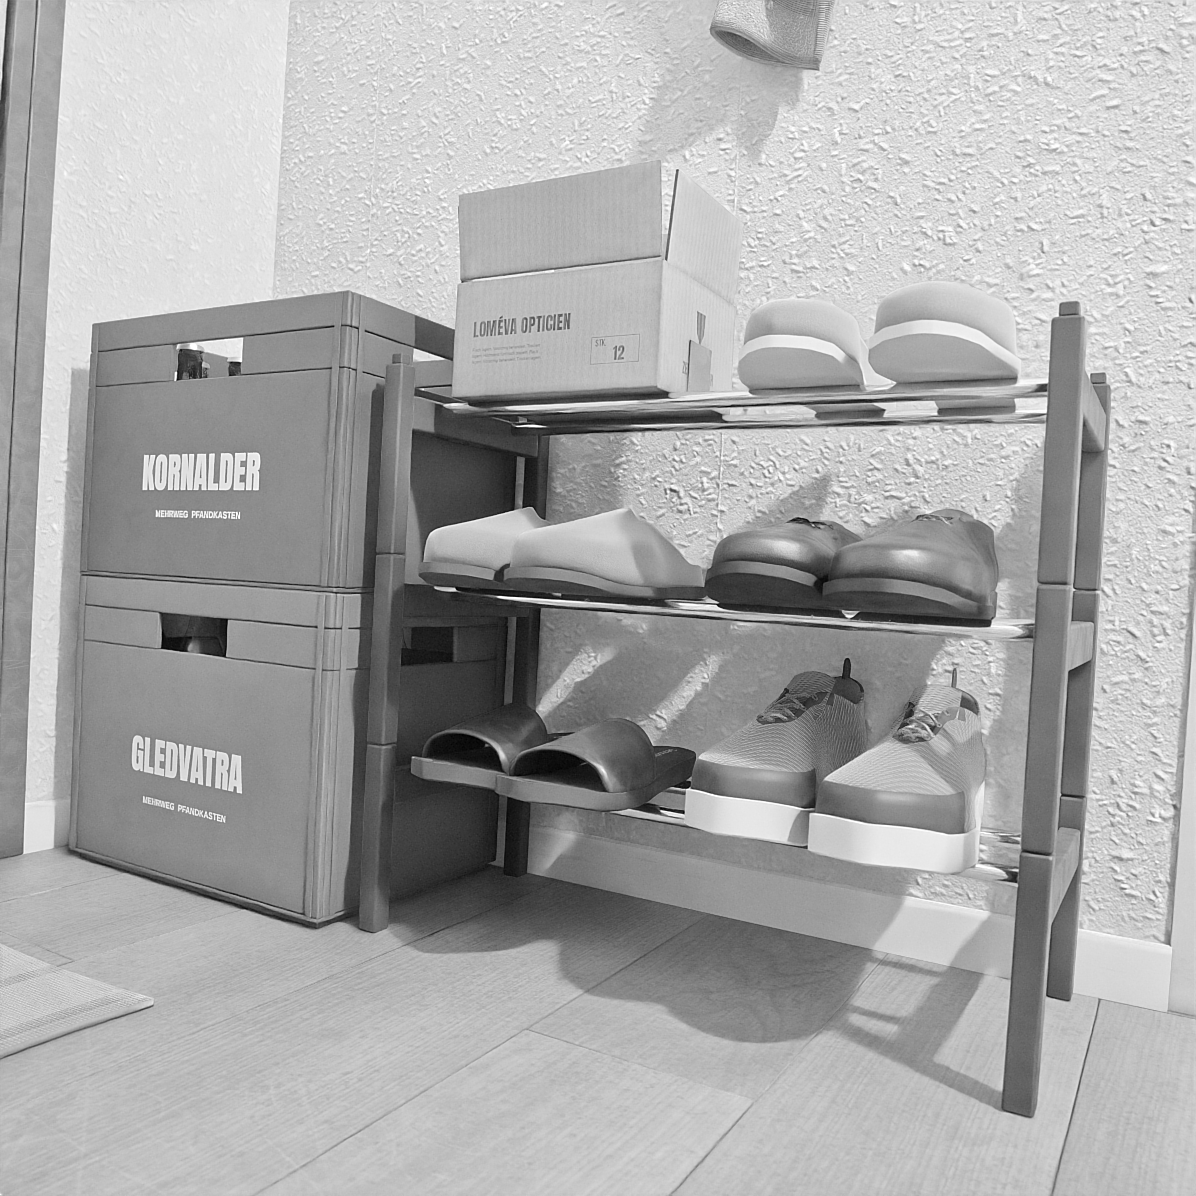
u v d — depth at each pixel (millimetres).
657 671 1177
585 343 952
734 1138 671
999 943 983
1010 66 993
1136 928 931
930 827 734
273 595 1039
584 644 1225
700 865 1139
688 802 828
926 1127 695
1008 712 989
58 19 1178
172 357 1124
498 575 935
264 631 1045
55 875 1134
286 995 857
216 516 1082
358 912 1067
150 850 1130
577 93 1239
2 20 1134
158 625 1129
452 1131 661
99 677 1178
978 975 983
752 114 1127
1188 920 906
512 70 1287
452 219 1331
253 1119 661
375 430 1037
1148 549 930
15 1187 571
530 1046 789
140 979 870
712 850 1140
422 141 1358
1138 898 930
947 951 1007
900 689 1040
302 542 1021
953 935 1004
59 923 989
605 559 881
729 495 1135
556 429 1137
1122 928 936
